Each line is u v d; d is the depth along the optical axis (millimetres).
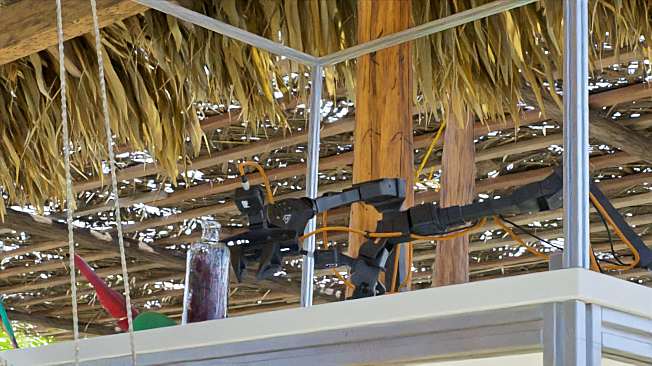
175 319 12748
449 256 5607
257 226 2593
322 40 4827
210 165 7810
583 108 1548
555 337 1508
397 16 4030
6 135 6168
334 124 7087
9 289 11588
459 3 4451
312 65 3574
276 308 11919
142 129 5879
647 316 1580
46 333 13852
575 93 1544
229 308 12205
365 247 2575
